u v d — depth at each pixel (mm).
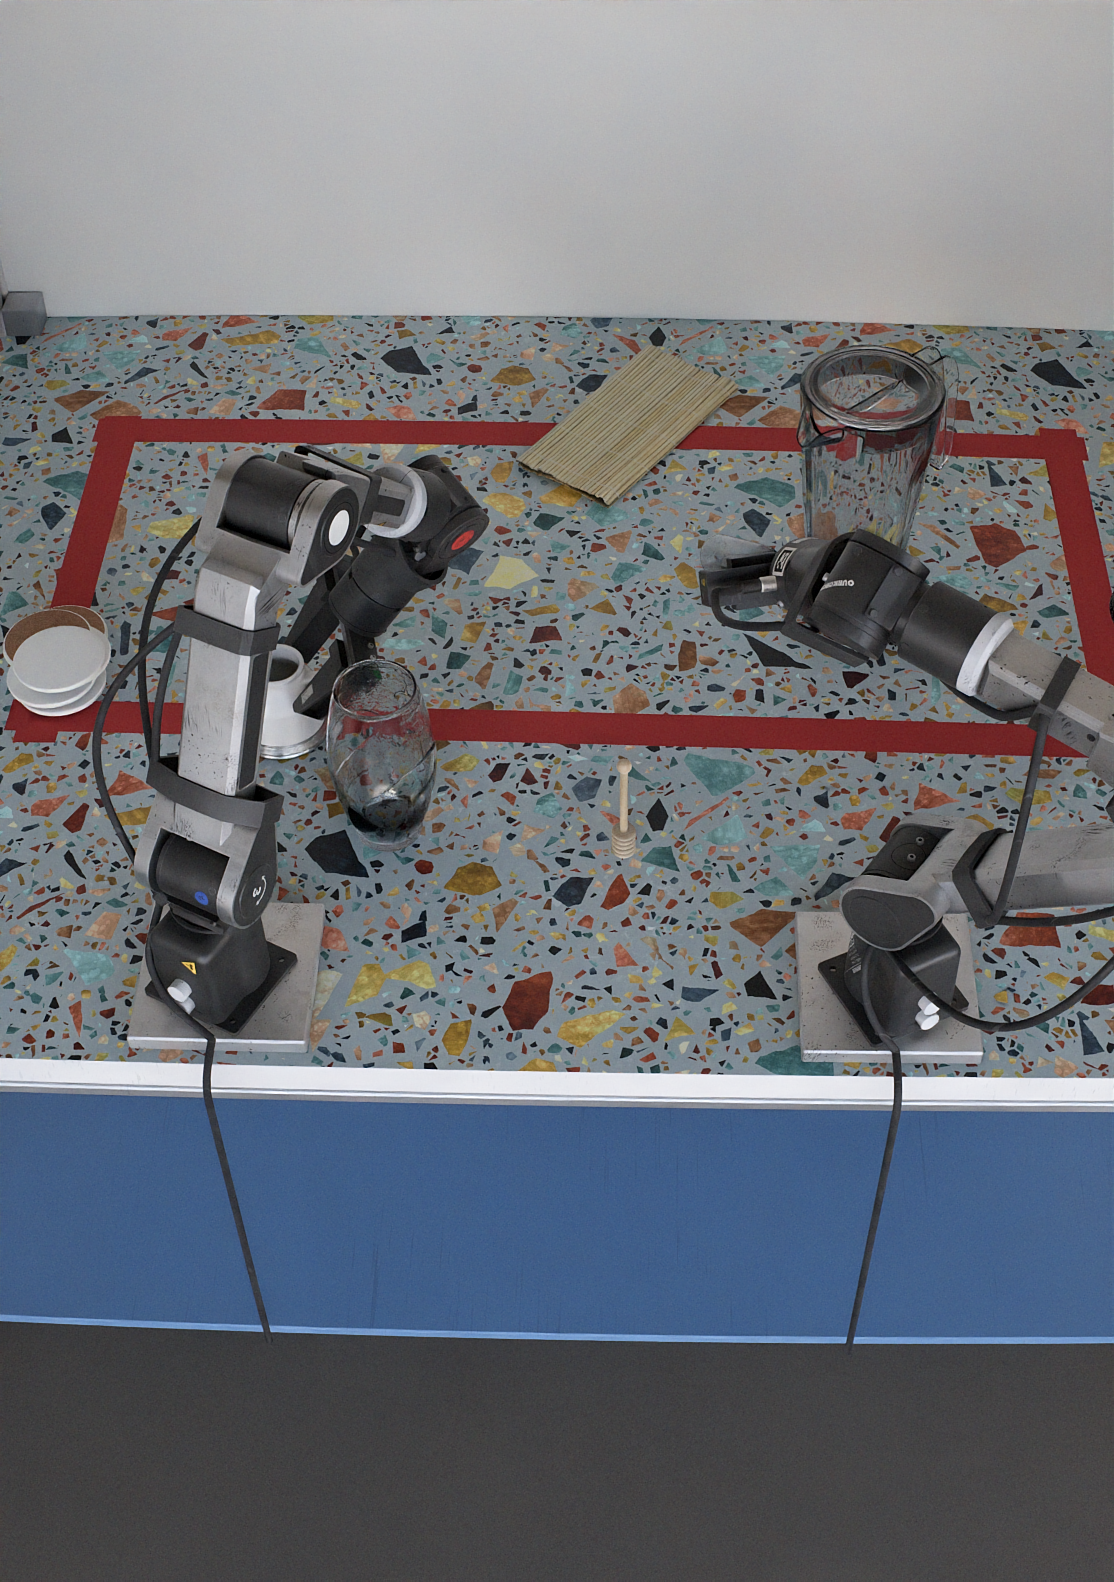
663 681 1932
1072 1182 2164
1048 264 2249
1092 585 2024
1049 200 2189
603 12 2041
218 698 1508
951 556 2051
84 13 2043
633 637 1971
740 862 1787
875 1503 2167
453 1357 2281
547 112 2126
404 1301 2070
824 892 1765
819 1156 2187
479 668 1942
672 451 2157
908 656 1397
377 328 2301
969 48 2059
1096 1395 2249
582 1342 2295
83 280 2285
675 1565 2122
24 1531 2135
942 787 1846
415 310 2312
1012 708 1378
